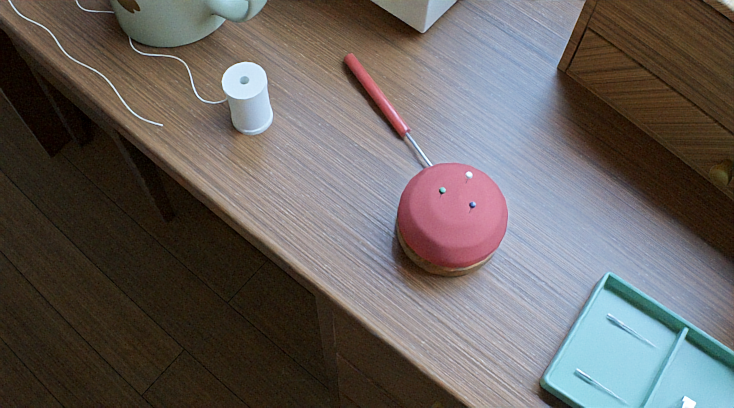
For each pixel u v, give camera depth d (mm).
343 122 485
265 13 524
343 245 447
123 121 481
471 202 398
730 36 378
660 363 418
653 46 428
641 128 491
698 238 457
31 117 1156
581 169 476
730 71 395
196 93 491
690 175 477
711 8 376
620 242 454
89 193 1244
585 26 460
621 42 447
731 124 424
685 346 422
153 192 1115
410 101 494
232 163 469
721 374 415
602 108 498
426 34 520
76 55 504
